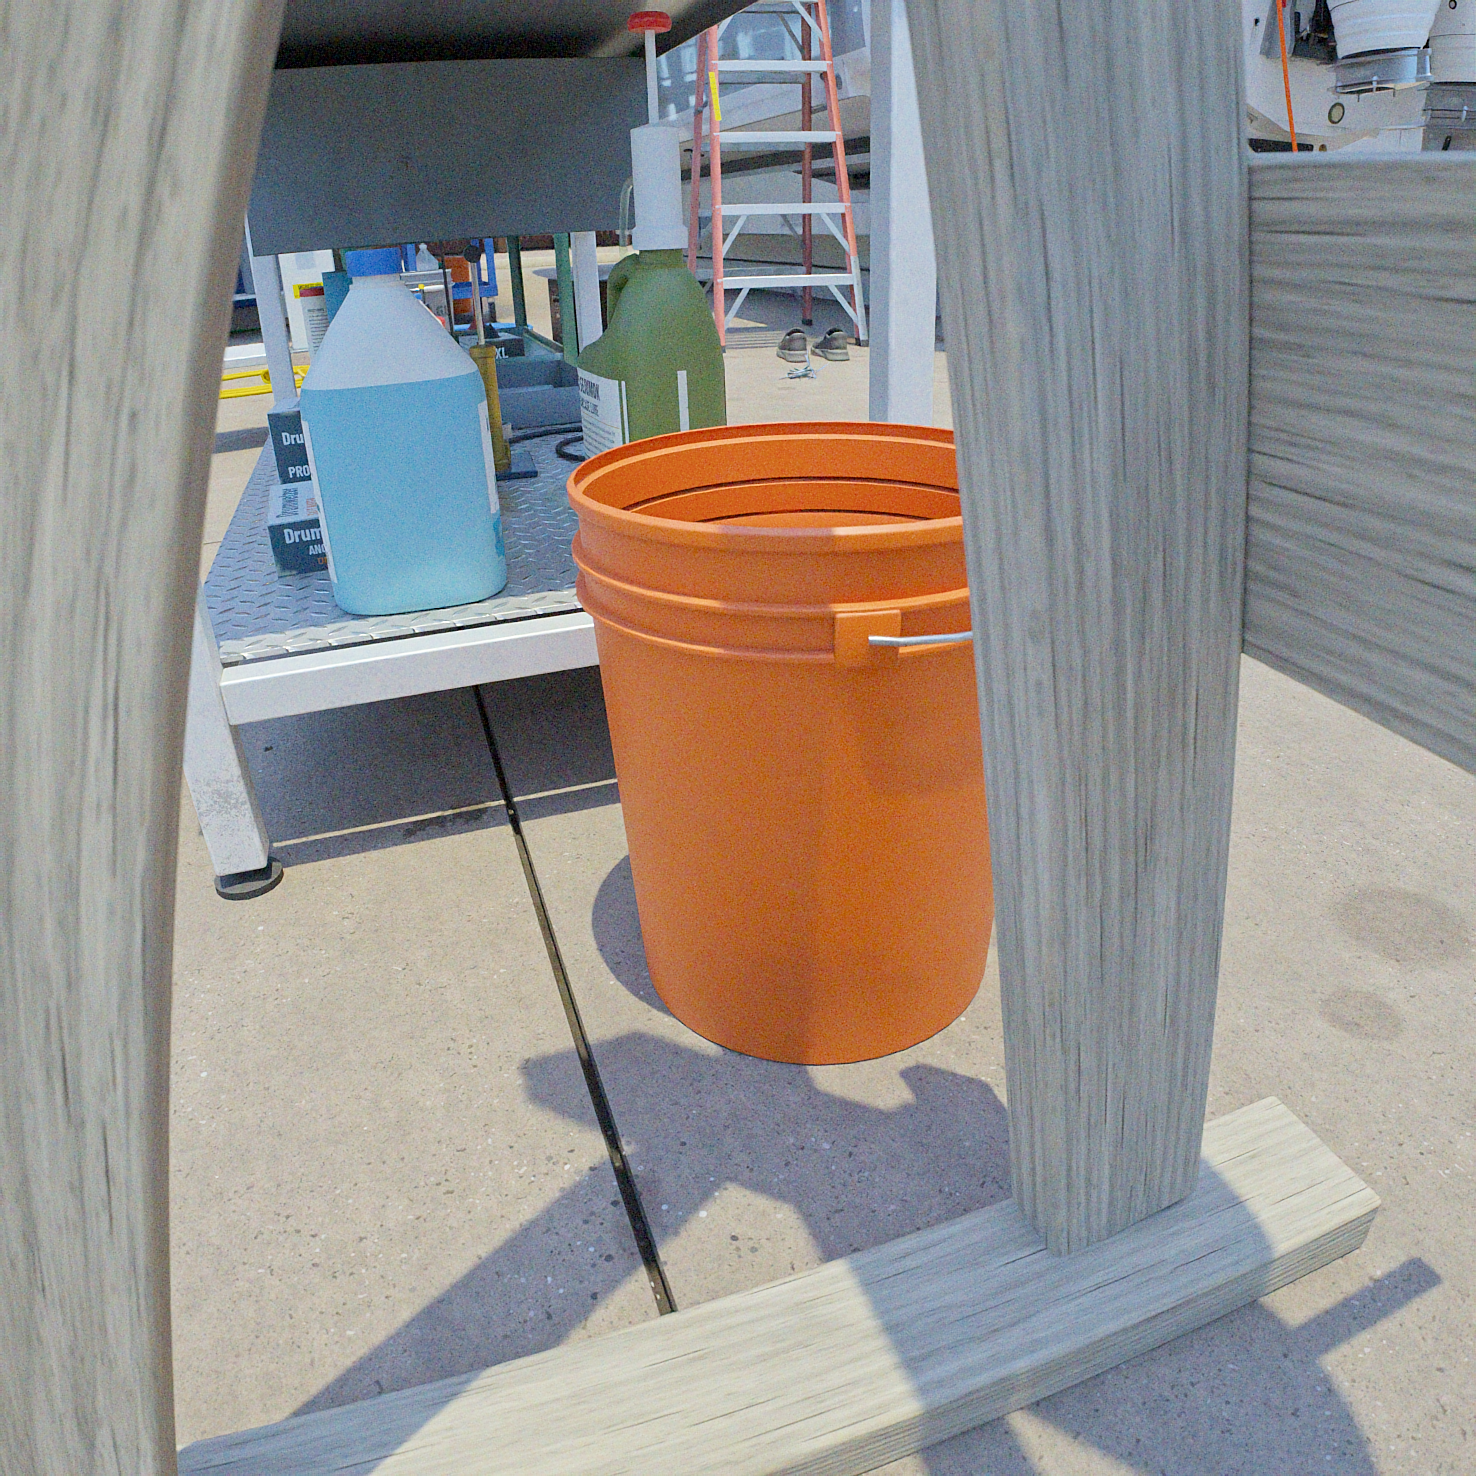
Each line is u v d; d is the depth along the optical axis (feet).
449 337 2.810
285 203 4.636
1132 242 0.956
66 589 0.635
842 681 1.815
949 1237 1.718
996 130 0.872
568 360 8.685
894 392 2.934
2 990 0.726
